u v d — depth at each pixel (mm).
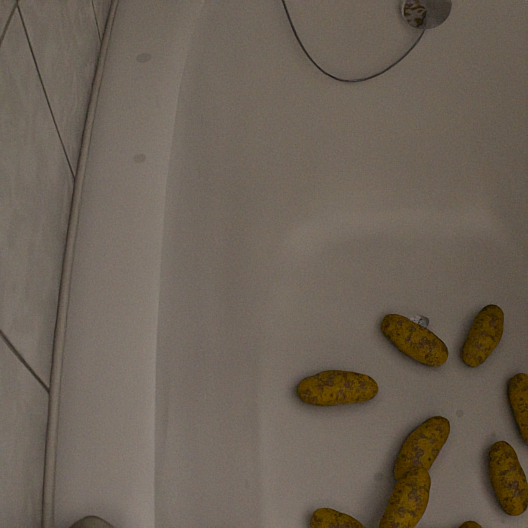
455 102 806
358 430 745
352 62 760
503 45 734
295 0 673
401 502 643
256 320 802
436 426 715
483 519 677
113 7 521
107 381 337
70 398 331
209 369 580
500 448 698
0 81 264
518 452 721
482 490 697
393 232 886
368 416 755
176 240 436
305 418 753
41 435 305
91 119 441
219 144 653
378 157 859
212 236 637
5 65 269
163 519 314
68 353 346
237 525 620
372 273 860
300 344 805
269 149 802
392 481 709
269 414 749
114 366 342
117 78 471
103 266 377
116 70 476
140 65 479
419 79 782
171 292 405
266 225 841
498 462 687
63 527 291
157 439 330
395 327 786
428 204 889
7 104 275
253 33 665
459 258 871
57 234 362
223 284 693
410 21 707
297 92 776
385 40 737
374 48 746
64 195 380
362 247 878
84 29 427
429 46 744
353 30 724
